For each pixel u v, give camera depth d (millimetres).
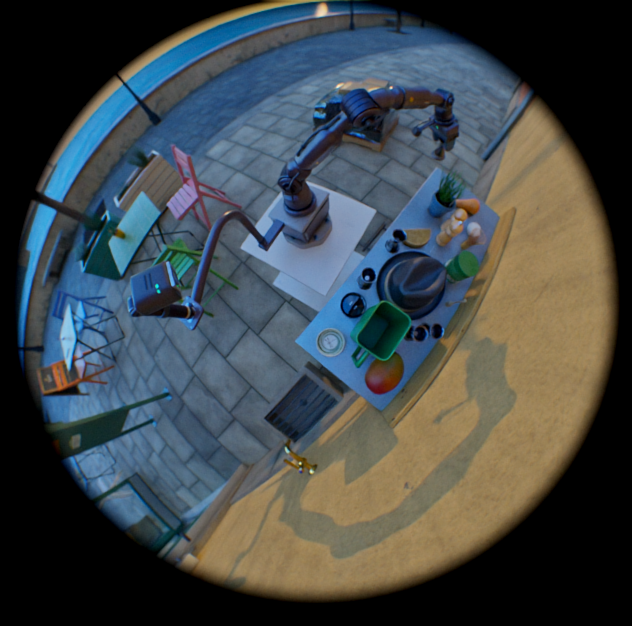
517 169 605
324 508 349
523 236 394
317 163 420
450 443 254
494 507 93
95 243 1264
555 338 172
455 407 316
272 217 655
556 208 256
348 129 316
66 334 1048
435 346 553
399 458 335
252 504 660
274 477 817
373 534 189
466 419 265
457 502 144
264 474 901
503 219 548
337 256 785
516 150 702
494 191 858
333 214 817
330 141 335
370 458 419
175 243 1229
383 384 480
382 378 482
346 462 490
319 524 298
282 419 1134
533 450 108
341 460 522
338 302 624
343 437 659
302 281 786
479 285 510
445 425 302
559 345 158
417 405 445
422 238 594
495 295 422
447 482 189
